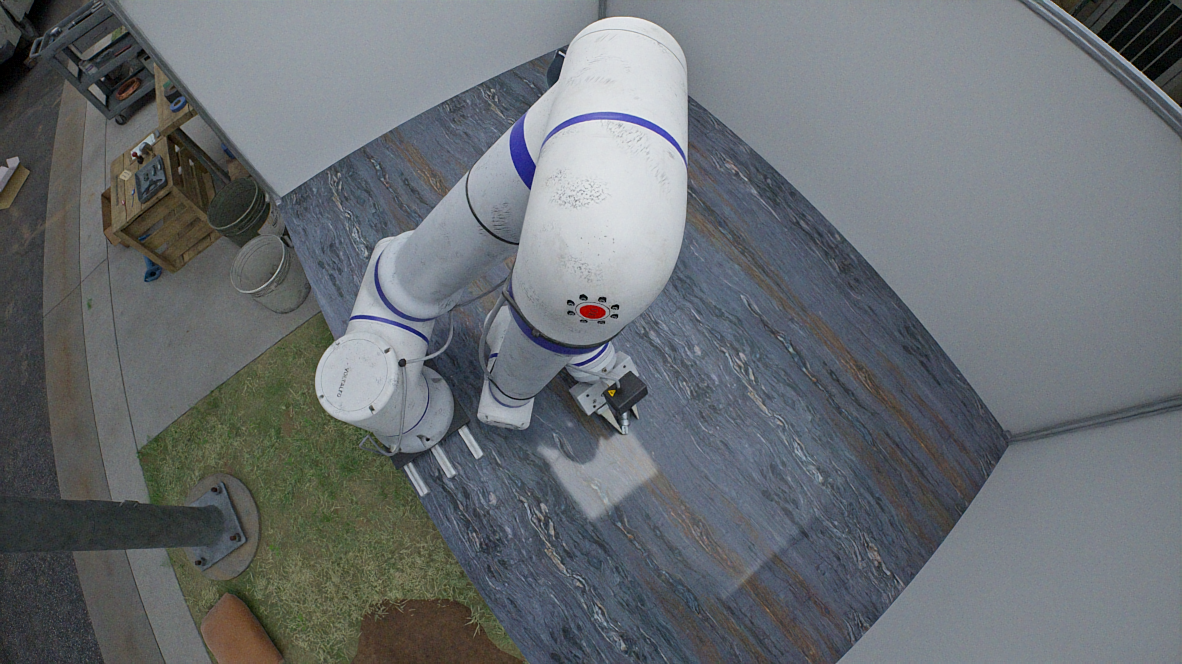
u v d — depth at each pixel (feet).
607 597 2.744
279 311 6.229
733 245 3.691
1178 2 6.045
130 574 4.846
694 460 3.066
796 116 3.392
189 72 2.538
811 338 3.371
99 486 5.337
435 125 4.296
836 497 2.916
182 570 4.910
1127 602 1.159
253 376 6.004
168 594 4.750
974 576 2.143
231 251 6.815
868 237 3.463
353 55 3.372
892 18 2.173
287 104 3.330
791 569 2.751
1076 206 1.788
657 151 0.945
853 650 2.460
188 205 6.015
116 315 6.448
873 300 3.482
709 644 2.594
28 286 6.906
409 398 2.491
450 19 3.653
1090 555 1.508
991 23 1.689
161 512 4.042
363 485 5.447
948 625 1.983
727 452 3.078
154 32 2.154
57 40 6.074
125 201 5.547
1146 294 1.601
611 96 0.981
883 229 3.269
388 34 3.413
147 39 2.126
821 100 3.073
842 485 2.945
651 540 2.877
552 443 3.139
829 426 3.111
